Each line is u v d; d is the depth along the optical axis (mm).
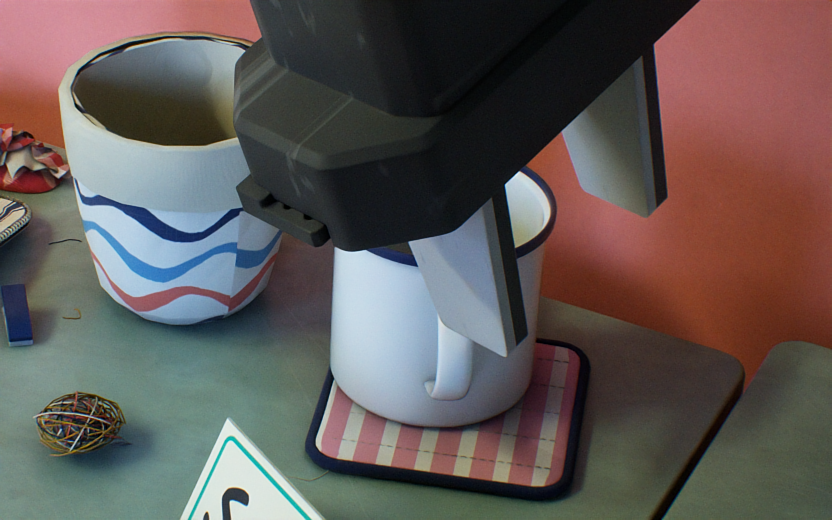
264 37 480
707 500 913
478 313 523
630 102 520
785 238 1036
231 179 946
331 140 460
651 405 964
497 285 509
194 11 1136
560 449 931
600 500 912
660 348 999
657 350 997
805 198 1022
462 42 454
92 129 947
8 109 1223
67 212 1078
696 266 1065
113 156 944
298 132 465
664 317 1086
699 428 952
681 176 1047
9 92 1217
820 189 1017
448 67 453
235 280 985
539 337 1003
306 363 983
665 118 1038
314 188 464
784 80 1001
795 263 1039
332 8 451
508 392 942
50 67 1196
